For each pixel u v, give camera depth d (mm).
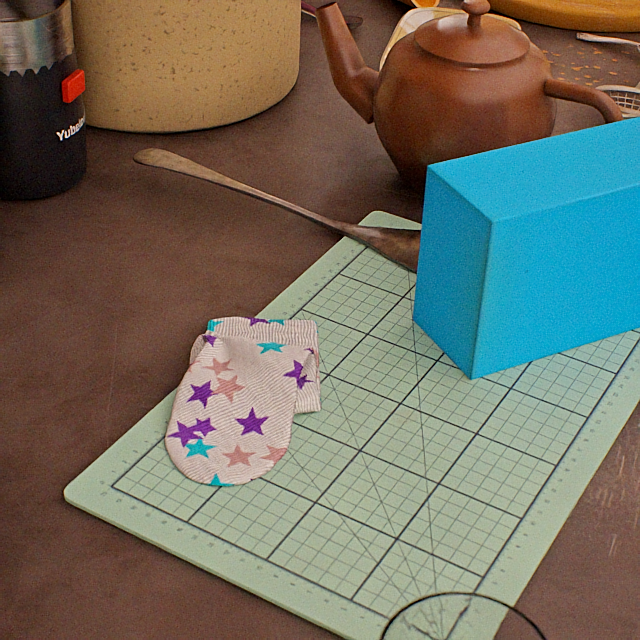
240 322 809
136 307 832
